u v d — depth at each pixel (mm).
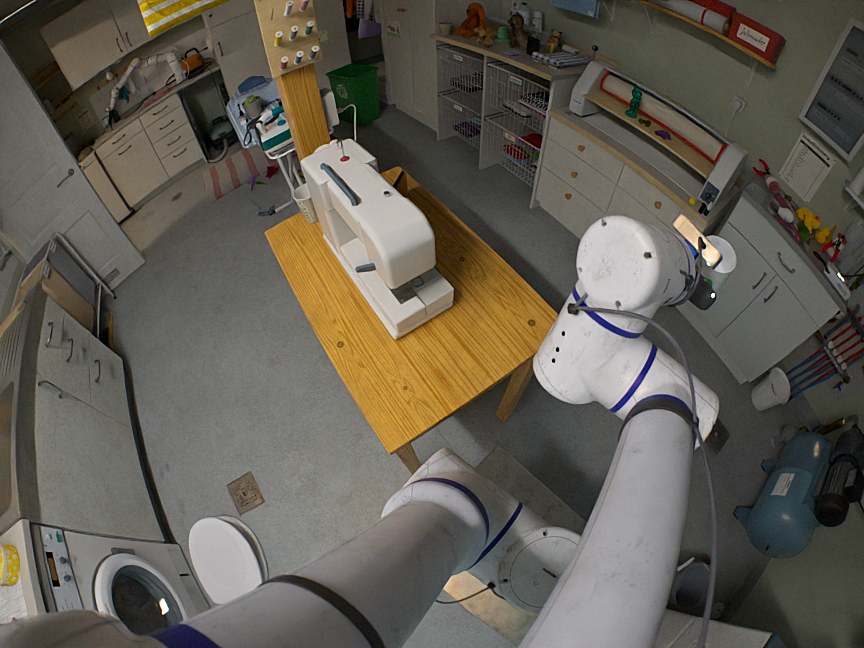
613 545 185
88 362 1117
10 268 952
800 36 491
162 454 1352
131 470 1103
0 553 257
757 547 889
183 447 1381
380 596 219
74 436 805
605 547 187
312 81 755
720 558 1031
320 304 873
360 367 788
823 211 843
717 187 1023
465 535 421
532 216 2054
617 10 1164
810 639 357
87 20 899
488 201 2121
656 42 1138
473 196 2146
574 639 127
